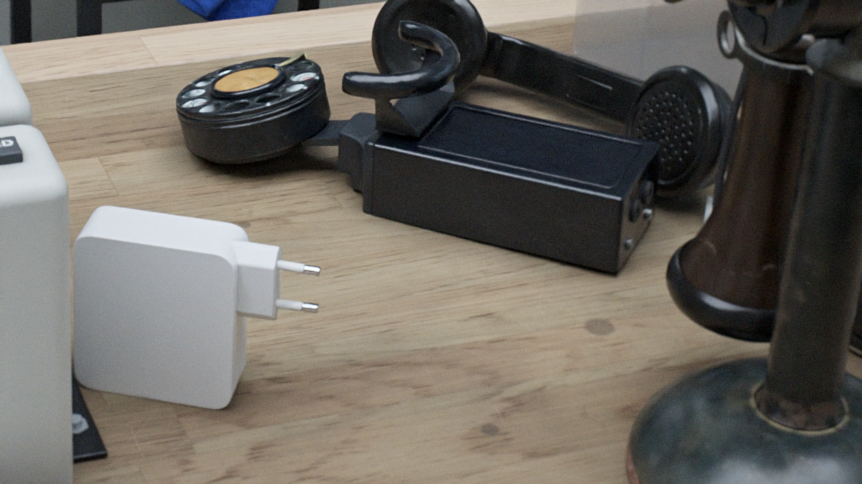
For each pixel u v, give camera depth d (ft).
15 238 2.344
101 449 2.636
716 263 2.638
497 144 3.178
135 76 3.672
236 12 7.695
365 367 2.839
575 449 2.674
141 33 3.841
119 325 2.721
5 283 2.364
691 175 3.192
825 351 2.476
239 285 2.671
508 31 3.885
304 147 3.436
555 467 2.637
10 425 2.446
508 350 2.886
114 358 2.745
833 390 2.508
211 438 2.680
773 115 2.544
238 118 3.270
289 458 2.644
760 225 2.600
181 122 3.351
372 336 2.912
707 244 2.657
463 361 2.858
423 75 3.142
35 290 2.381
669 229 3.208
